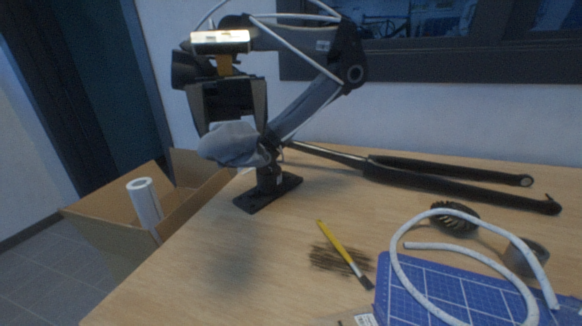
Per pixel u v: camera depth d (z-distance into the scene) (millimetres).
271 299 358
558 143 684
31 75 1426
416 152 787
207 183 664
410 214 516
